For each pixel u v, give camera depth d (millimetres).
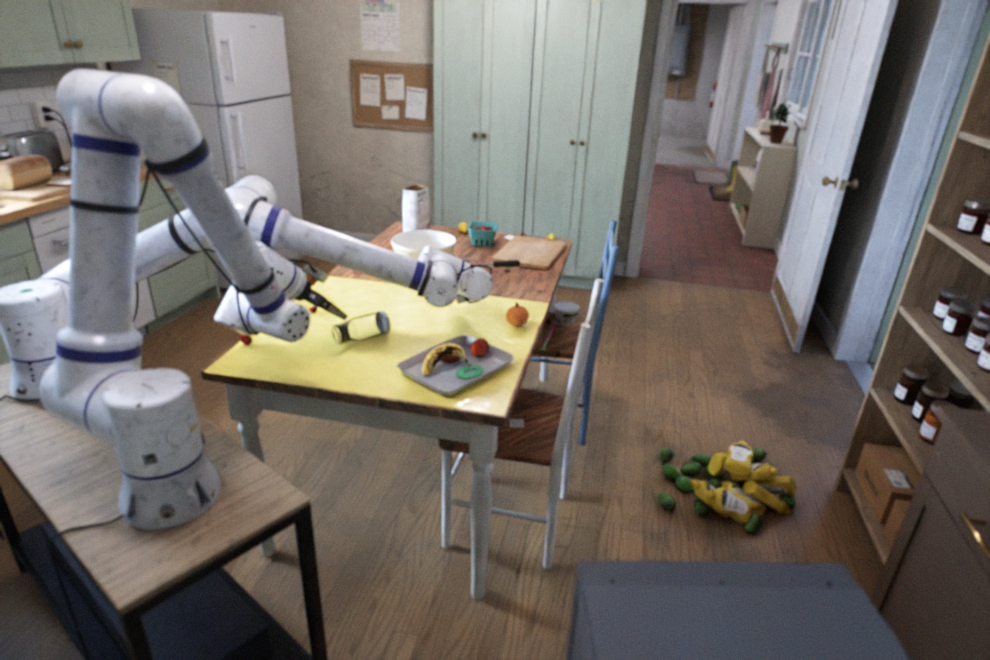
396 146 4772
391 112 4657
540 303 2358
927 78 3037
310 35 4563
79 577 1768
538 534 2335
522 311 2122
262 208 1663
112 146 1234
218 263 4125
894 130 3312
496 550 2256
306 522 1424
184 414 1277
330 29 4516
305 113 4815
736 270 5032
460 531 2332
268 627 1763
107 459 1503
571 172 4161
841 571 1093
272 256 1664
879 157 3467
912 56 3209
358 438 2821
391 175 4876
